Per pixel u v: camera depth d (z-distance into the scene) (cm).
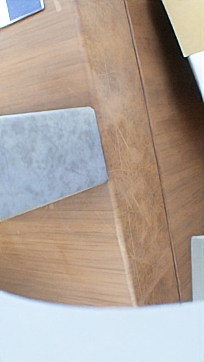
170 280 23.2
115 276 20.1
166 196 23.3
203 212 28.0
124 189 19.7
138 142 21.1
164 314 5.2
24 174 14.3
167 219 23.5
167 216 23.5
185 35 22.0
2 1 19.4
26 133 14.5
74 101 18.8
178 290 24.3
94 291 21.2
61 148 16.1
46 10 18.3
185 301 24.8
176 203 24.4
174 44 26.2
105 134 18.7
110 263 20.1
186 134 26.4
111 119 19.2
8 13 19.4
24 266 23.8
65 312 5.5
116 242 19.5
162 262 22.5
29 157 14.6
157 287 21.8
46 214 21.6
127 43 21.0
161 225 22.6
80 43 17.9
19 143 14.2
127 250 19.6
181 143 25.6
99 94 18.5
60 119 16.2
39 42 19.0
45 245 22.3
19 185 14.1
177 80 26.0
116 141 19.4
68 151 16.4
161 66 24.2
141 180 21.1
